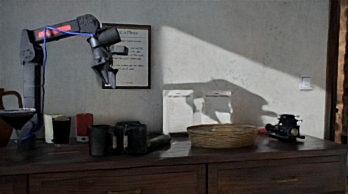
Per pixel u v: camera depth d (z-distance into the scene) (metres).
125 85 1.519
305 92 1.787
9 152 1.147
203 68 1.626
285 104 1.760
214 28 1.625
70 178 1.030
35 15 1.412
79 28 1.165
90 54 1.482
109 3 1.487
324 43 1.795
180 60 1.593
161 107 1.585
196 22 1.599
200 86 1.629
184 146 1.275
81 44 1.469
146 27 1.525
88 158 1.068
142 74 1.535
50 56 1.440
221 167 1.161
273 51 1.719
